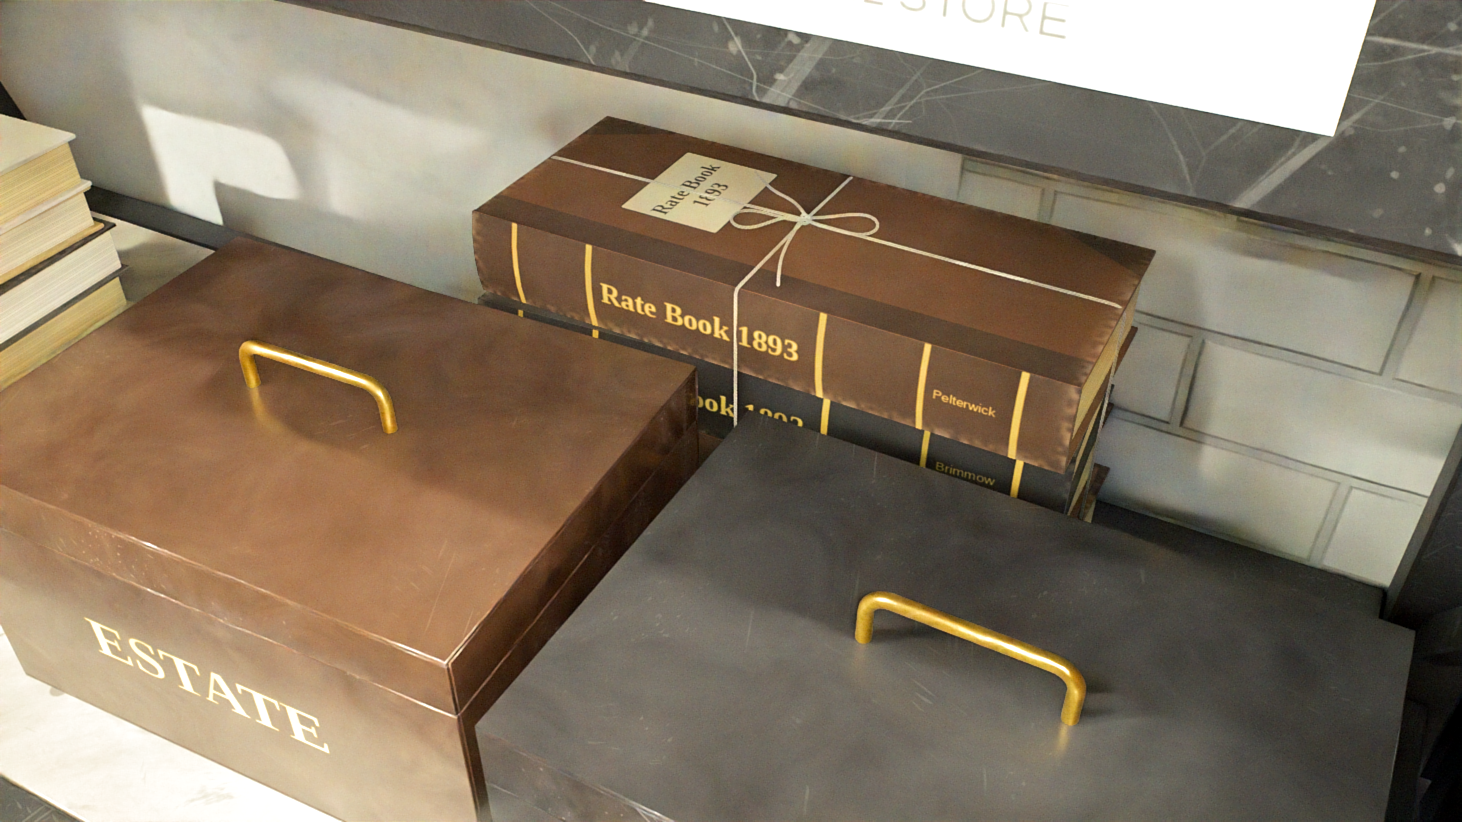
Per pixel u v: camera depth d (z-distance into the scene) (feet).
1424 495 2.907
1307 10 0.551
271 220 4.300
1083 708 1.898
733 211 2.726
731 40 0.693
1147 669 1.956
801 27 0.667
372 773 2.286
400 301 2.752
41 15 4.267
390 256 4.118
